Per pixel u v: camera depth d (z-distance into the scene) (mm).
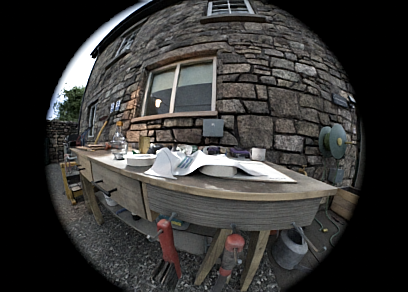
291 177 201
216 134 852
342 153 465
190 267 393
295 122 796
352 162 532
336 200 558
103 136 1500
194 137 1028
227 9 831
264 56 774
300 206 128
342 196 486
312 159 739
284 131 819
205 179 200
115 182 229
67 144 1266
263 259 407
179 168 270
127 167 225
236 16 707
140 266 320
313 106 697
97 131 1578
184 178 198
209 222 171
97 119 1570
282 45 708
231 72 897
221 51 891
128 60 1298
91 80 1838
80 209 521
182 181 180
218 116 1003
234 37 840
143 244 501
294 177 199
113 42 1554
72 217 374
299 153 814
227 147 973
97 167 260
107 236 431
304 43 576
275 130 857
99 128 1528
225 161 273
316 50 538
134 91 1233
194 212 177
